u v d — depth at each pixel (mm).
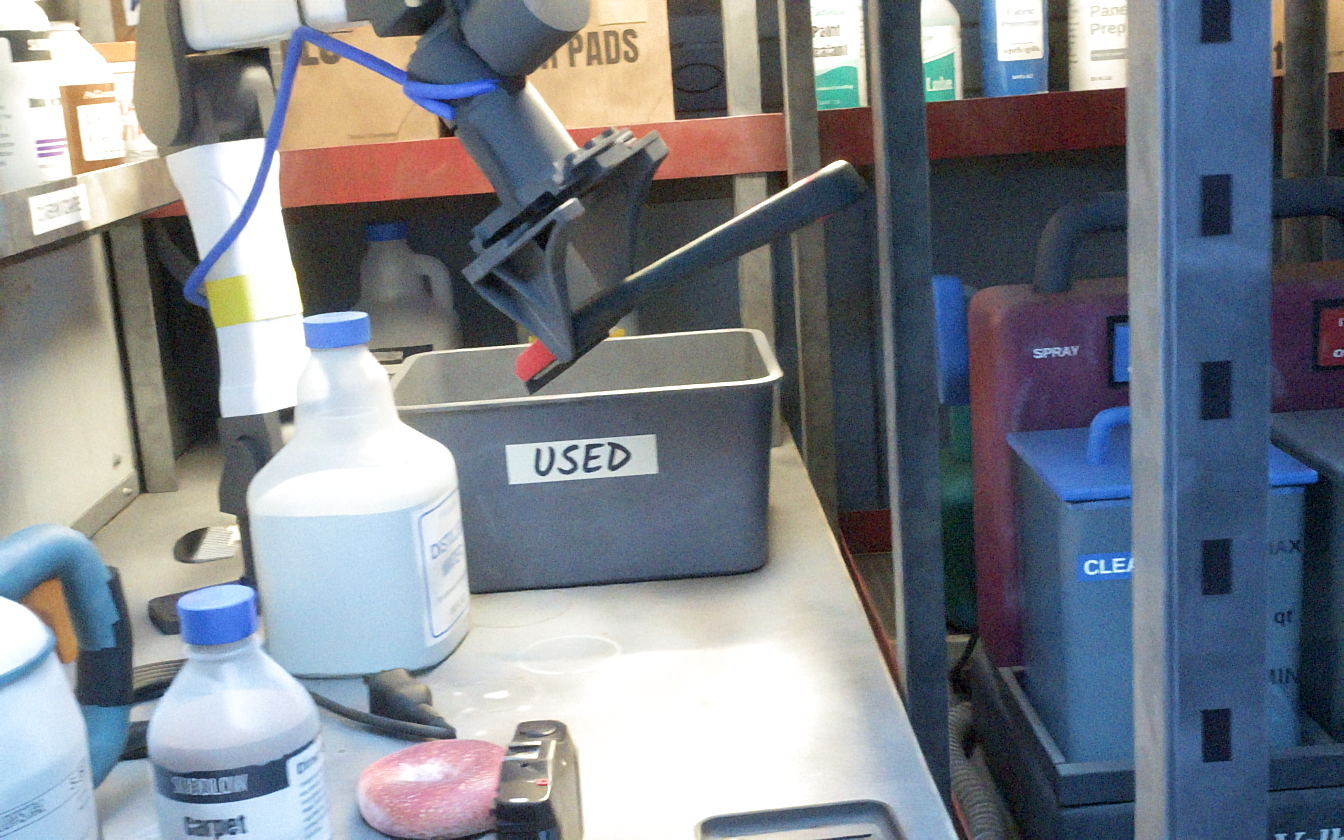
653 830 868
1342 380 1128
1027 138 1595
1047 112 1590
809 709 1008
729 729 988
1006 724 1147
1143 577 490
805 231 1591
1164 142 445
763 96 1958
